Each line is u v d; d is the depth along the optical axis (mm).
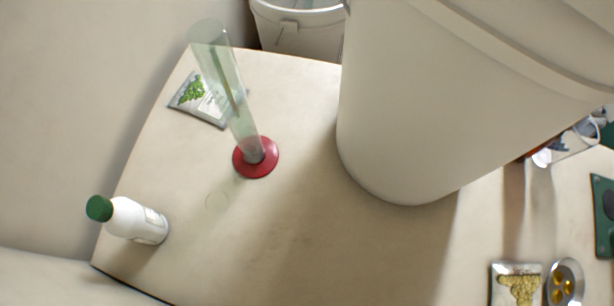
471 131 208
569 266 413
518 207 474
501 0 108
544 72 121
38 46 270
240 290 422
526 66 125
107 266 424
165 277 424
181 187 488
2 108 236
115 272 421
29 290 194
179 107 546
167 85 577
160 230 426
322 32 659
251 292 421
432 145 255
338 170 504
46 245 341
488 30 125
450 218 469
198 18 678
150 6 484
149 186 487
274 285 427
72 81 354
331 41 703
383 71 228
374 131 312
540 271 404
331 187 491
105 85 433
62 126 354
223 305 411
